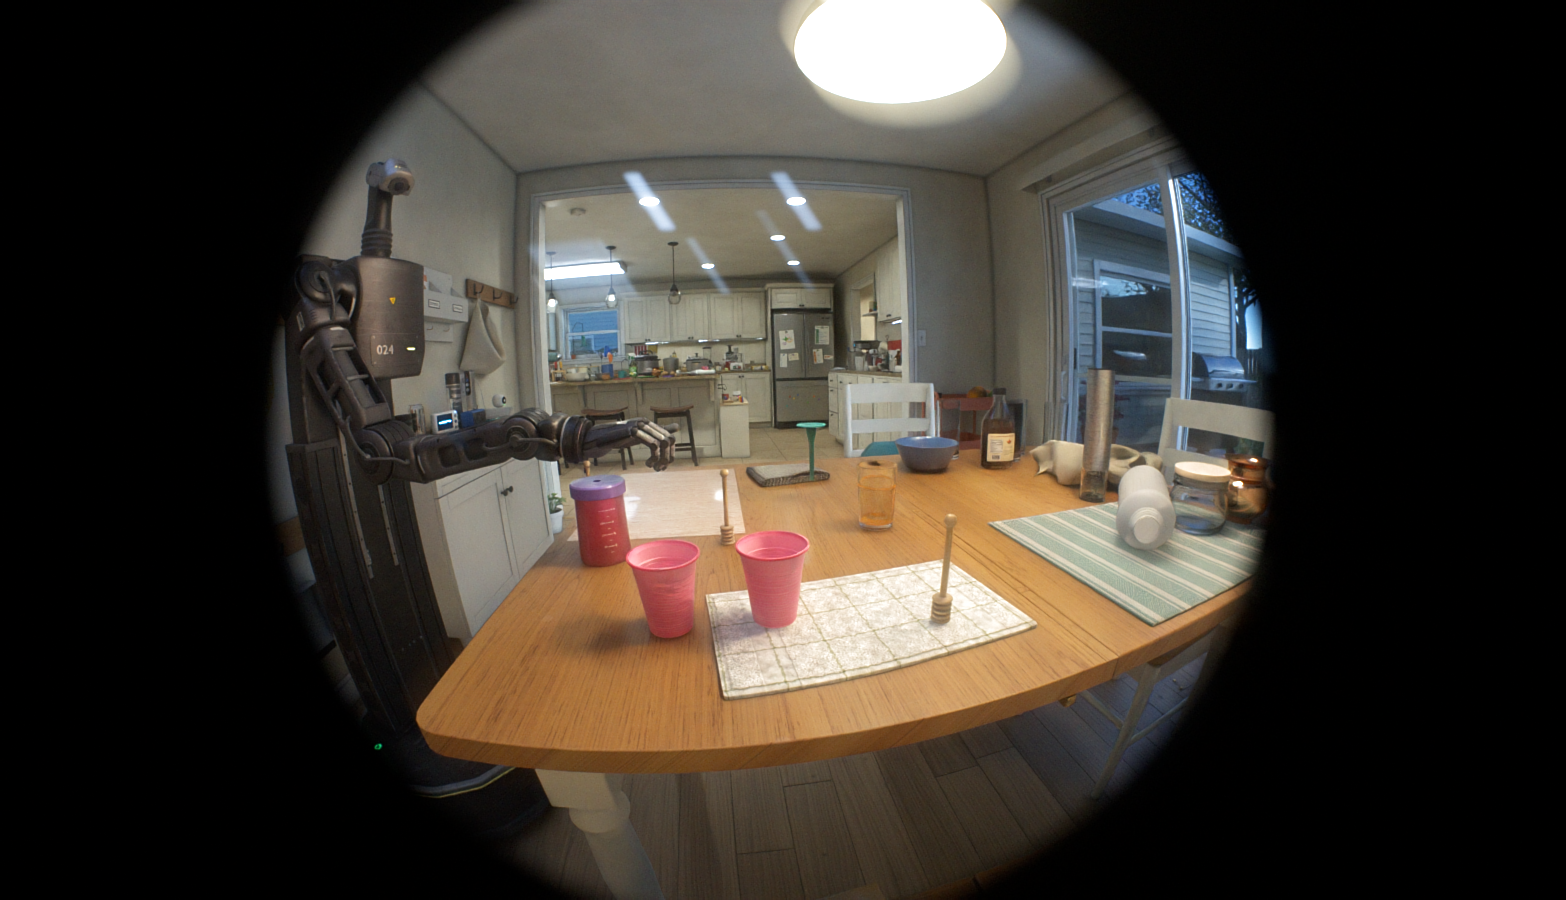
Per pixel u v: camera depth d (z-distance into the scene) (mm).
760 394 6969
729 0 1247
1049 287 2449
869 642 384
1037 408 2701
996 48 590
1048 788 800
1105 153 1768
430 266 1710
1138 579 424
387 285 624
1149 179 1552
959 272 3026
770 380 6972
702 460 4851
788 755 277
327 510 635
